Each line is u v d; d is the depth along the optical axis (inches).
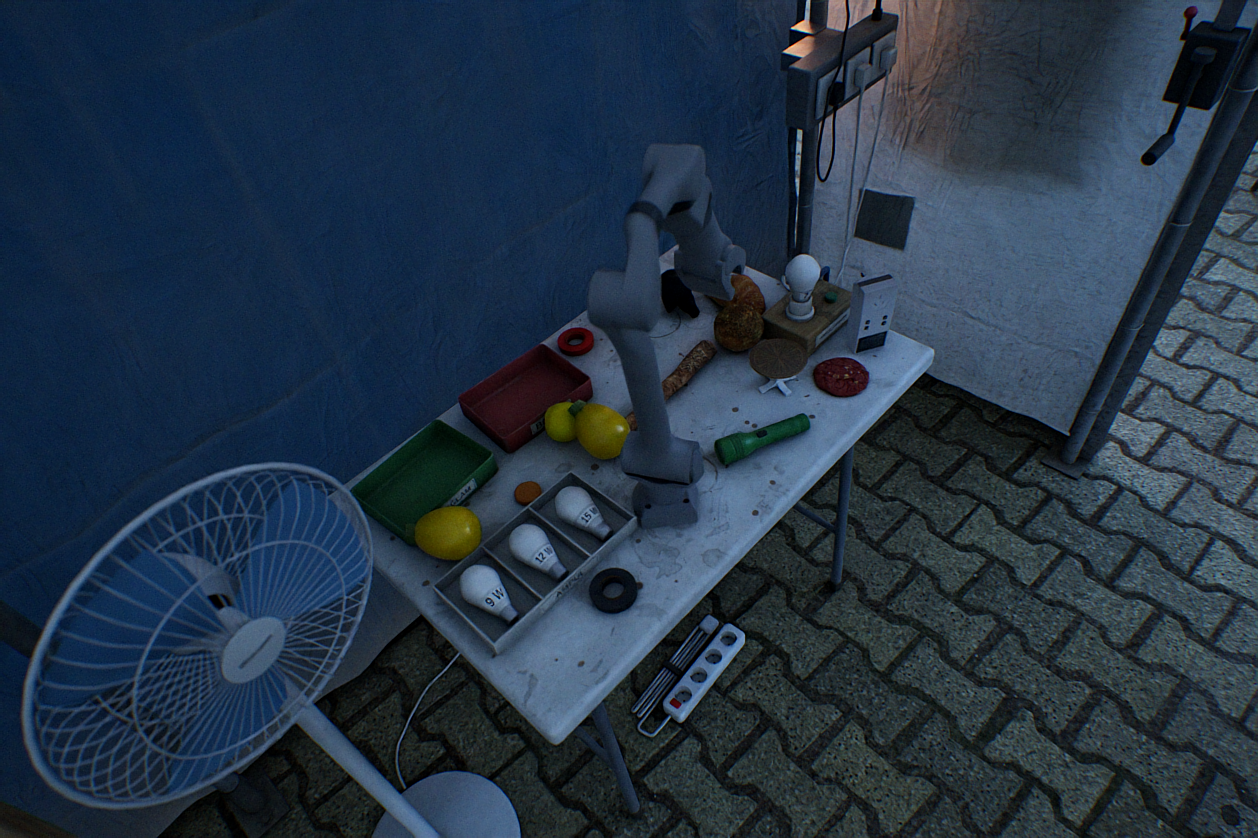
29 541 47.78
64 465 47.28
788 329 57.02
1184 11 56.62
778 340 55.50
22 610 49.41
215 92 42.92
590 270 72.76
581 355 60.59
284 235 49.95
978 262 79.79
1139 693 67.70
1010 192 73.39
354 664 74.26
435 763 70.68
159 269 45.23
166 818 67.24
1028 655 71.08
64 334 43.96
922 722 68.22
